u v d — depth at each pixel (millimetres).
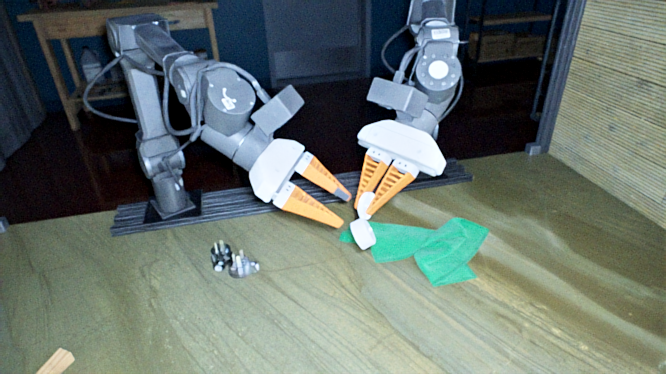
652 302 756
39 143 3169
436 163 590
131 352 697
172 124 3414
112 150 3027
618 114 1009
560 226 953
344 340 705
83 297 807
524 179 1134
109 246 939
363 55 4295
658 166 930
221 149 583
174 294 807
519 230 945
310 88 4098
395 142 630
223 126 540
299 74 4364
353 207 1043
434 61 573
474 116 3373
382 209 1032
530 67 4485
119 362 681
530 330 712
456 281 812
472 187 1107
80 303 794
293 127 3289
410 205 1043
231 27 3794
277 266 866
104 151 3017
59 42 3509
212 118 534
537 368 650
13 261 904
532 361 661
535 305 758
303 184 1117
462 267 845
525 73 4310
